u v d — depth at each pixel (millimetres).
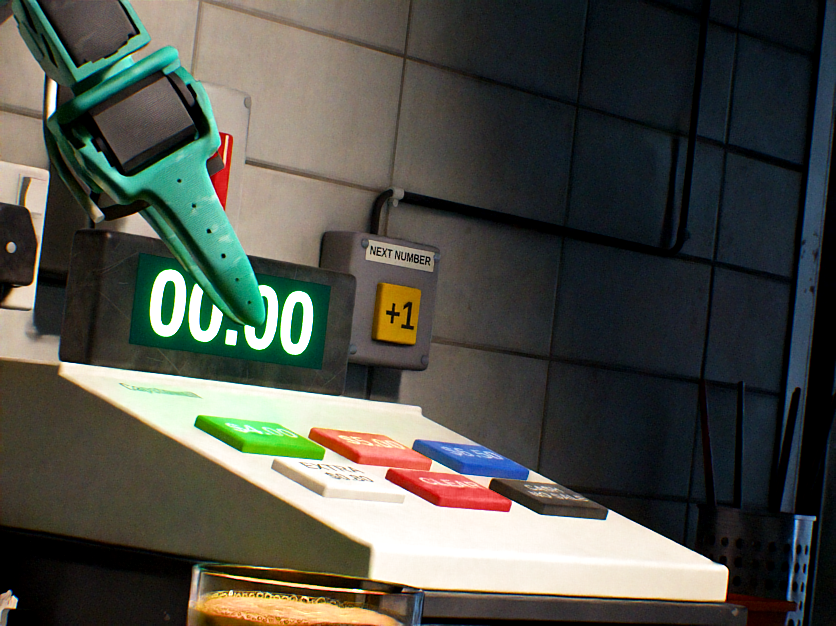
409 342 1718
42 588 1239
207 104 845
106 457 1234
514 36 1852
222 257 851
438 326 1802
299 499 1152
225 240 847
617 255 1956
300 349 1428
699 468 2051
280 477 1185
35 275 1465
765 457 2122
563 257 1906
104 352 1319
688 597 1287
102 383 1269
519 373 1873
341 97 1717
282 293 1416
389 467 1291
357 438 1306
